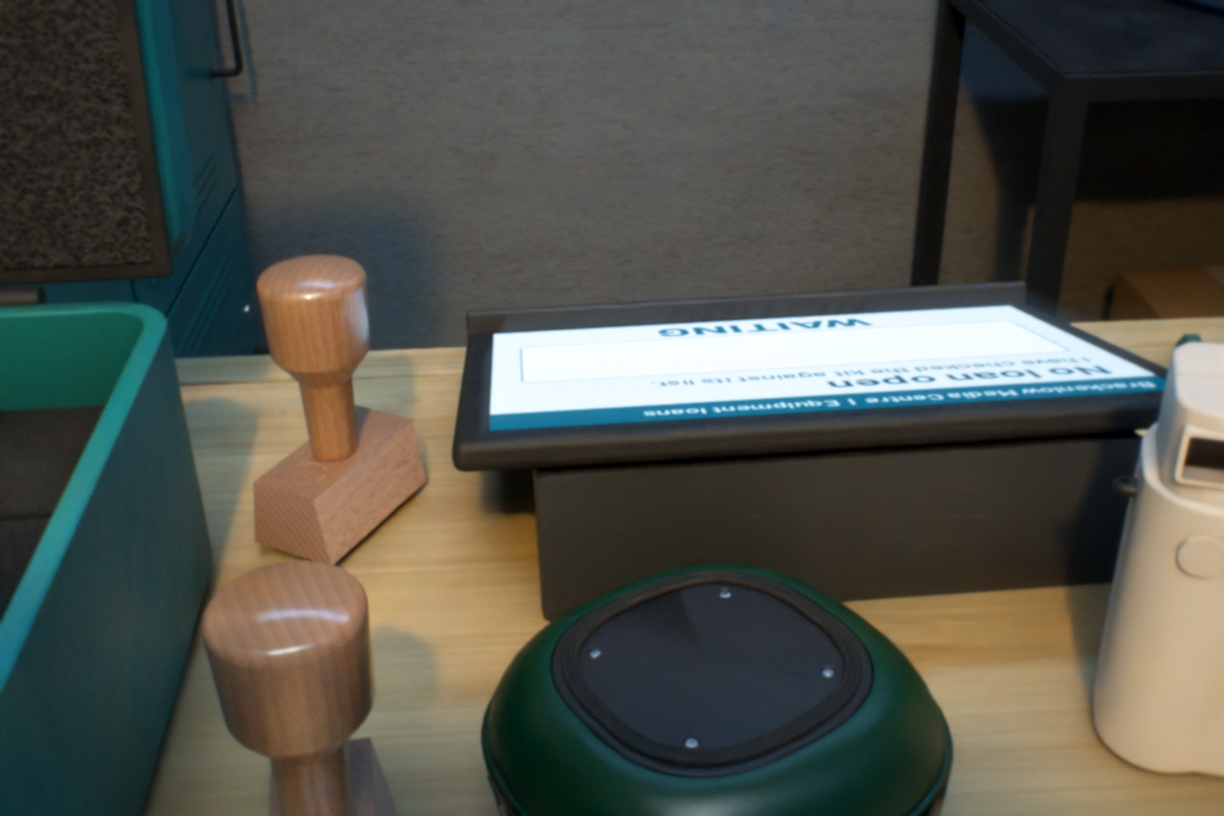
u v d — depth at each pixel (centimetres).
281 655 28.8
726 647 35.1
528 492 52.3
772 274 198.8
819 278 199.5
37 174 43.1
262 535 48.6
